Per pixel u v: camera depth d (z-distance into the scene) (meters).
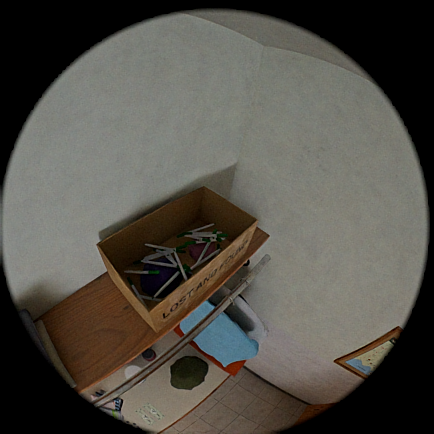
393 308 0.455
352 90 0.322
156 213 0.493
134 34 0.181
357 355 0.639
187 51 0.284
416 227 0.330
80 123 0.235
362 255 0.520
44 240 0.279
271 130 0.570
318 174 0.533
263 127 0.583
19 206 0.201
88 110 0.232
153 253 0.557
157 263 0.473
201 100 0.413
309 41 0.225
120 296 0.442
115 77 0.227
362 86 0.291
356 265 0.549
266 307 0.998
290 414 1.247
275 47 0.382
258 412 1.310
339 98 0.365
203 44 0.292
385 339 0.490
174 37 0.237
